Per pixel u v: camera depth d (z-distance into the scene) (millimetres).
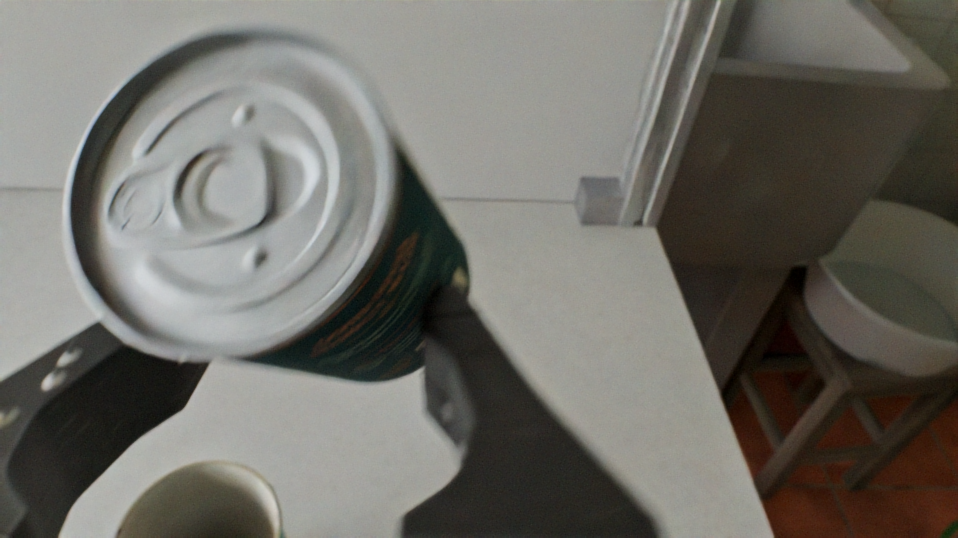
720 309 1158
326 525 423
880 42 858
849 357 1059
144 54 547
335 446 464
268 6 526
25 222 600
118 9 519
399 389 503
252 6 525
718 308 1166
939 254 1150
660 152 612
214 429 465
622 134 633
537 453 116
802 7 1050
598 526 103
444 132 619
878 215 1173
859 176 848
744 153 819
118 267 127
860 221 1178
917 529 1301
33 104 572
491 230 645
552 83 590
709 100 763
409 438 473
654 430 495
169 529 353
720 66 744
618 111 615
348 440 468
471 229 644
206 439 459
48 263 566
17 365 489
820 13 999
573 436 120
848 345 1050
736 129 793
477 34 553
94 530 408
